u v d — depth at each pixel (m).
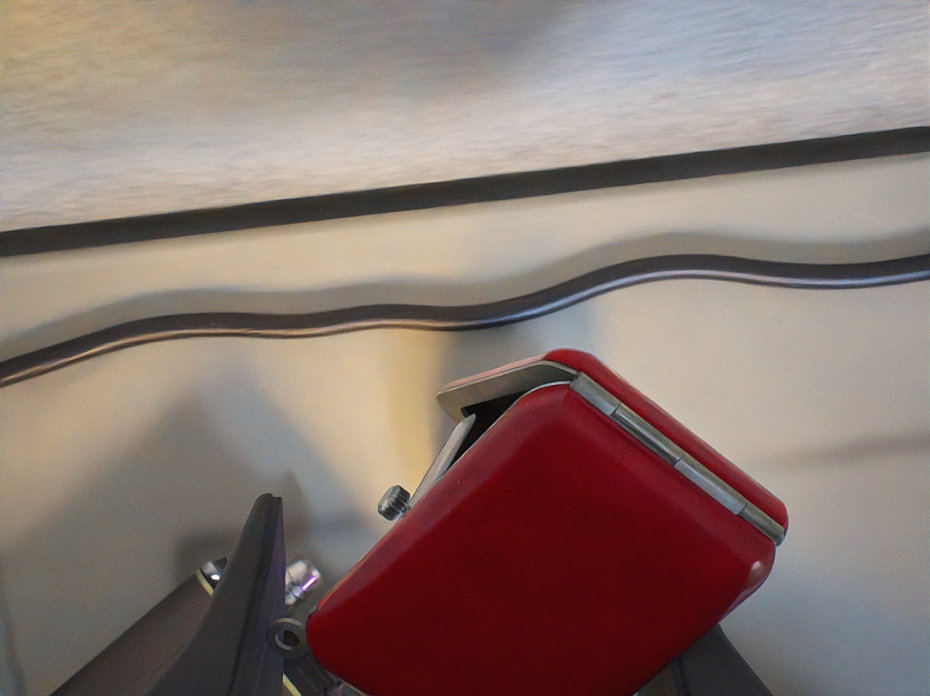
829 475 0.456
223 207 0.479
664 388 0.460
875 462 0.455
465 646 0.209
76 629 0.468
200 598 0.427
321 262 0.467
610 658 0.206
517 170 0.468
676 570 0.198
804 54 0.344
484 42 0.301
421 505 0.203
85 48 0.274
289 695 0.425
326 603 0.212
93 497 0.469
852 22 0.317
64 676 0.468
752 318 0.458
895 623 0.453
